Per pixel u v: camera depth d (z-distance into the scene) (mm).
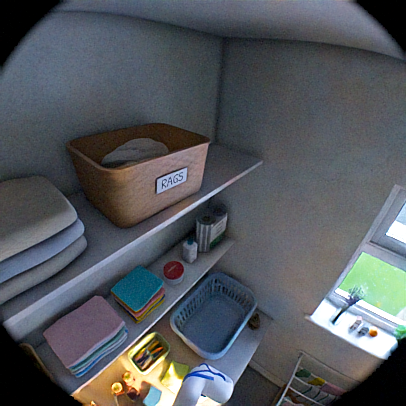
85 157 446
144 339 1147
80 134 572
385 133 662
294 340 1351
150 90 699
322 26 445
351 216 843
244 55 859
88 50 495
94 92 556
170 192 567
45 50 417
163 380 1028
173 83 764
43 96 458
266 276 1283
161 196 549
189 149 539
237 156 978
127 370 1059
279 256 1161
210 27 663
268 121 913
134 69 622
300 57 735
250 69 869
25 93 423
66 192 601
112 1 377
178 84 785
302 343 1314
